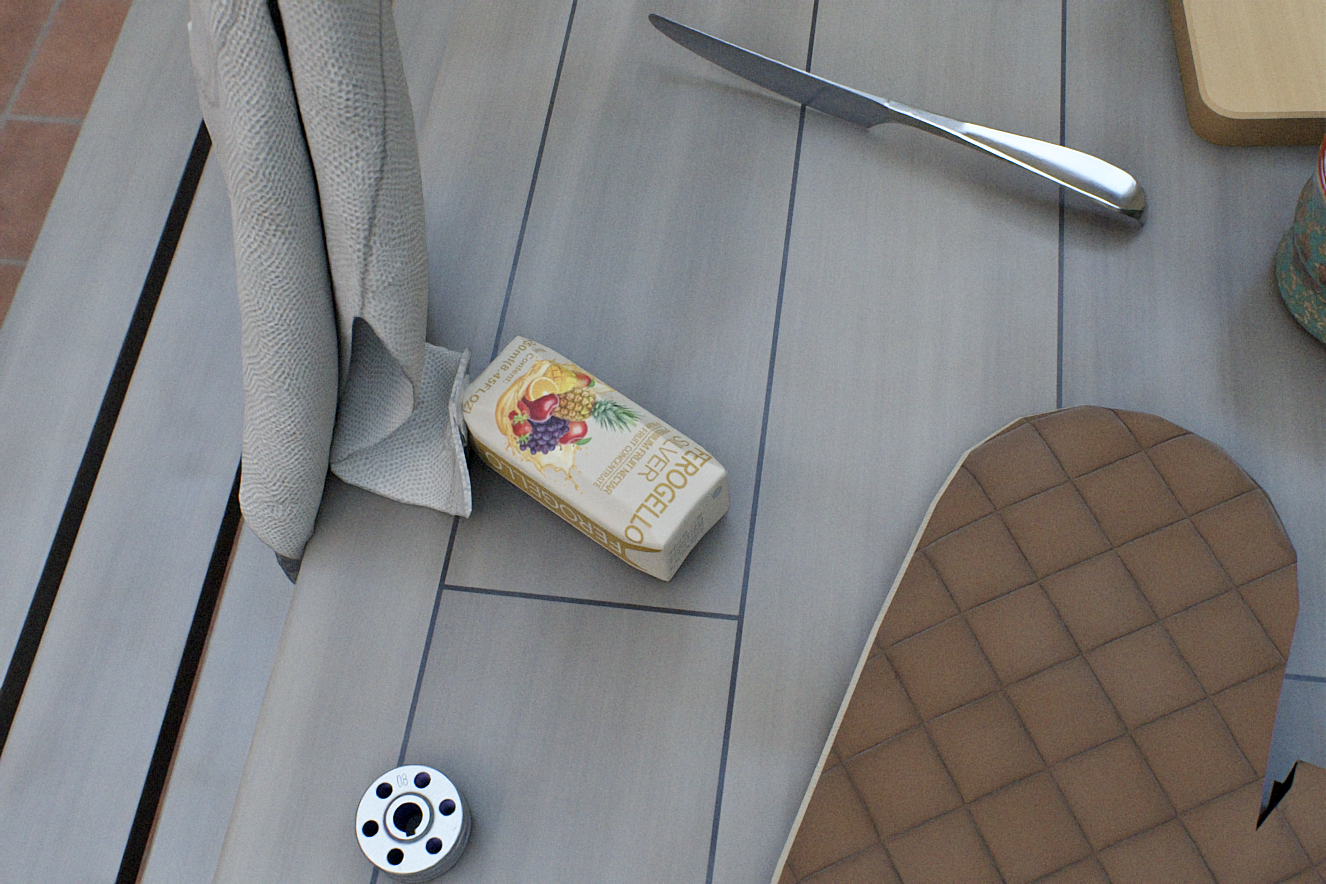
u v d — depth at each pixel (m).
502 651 0.527
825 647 0.521
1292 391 0.559
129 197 1.025
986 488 0.524
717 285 0.599
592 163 0.634
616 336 0.590
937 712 0.484
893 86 0.645
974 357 0.575
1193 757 0.468
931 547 0.518
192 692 1.318
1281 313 0.576
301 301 0.465
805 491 0.551
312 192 0.448
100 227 1.014
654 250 0.610
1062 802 0.465
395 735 0.514
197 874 0.792
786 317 0.590
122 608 0.872
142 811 0.818
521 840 0.494
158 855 0.798
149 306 0.997
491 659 0.526
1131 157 0.618
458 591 0.540
